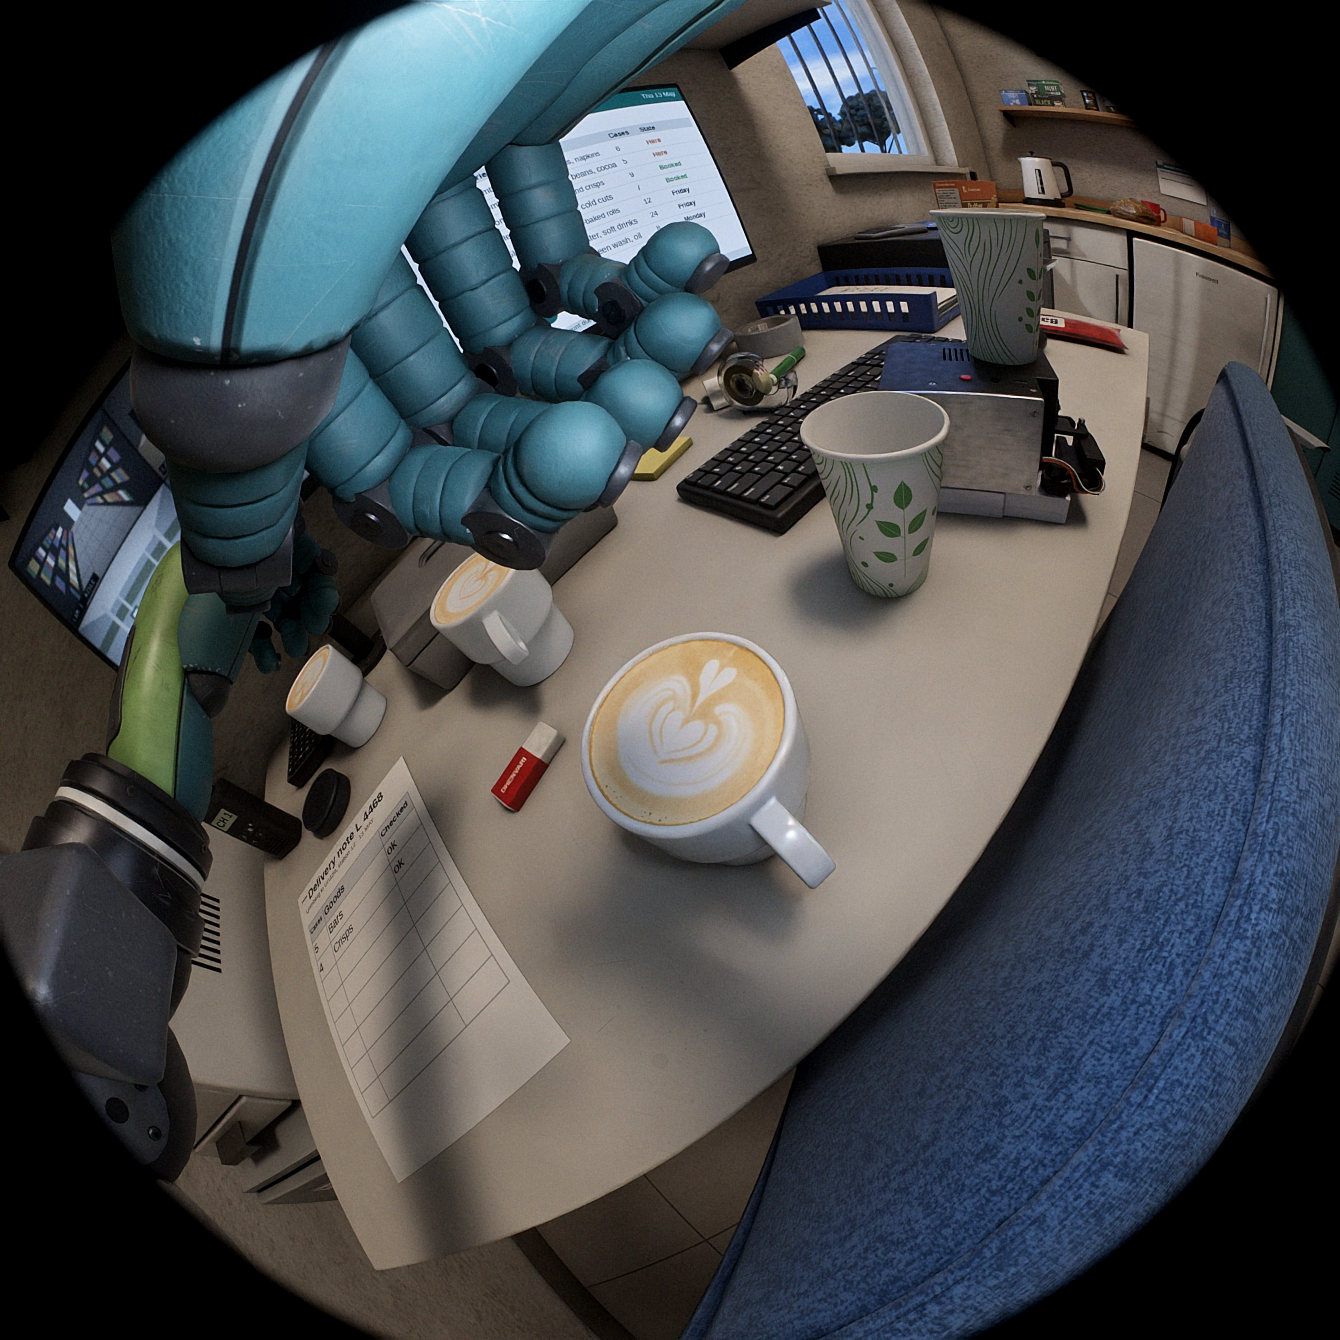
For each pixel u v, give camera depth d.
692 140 0.337
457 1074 0.188
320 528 0.472
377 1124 0.172
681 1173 0.553
